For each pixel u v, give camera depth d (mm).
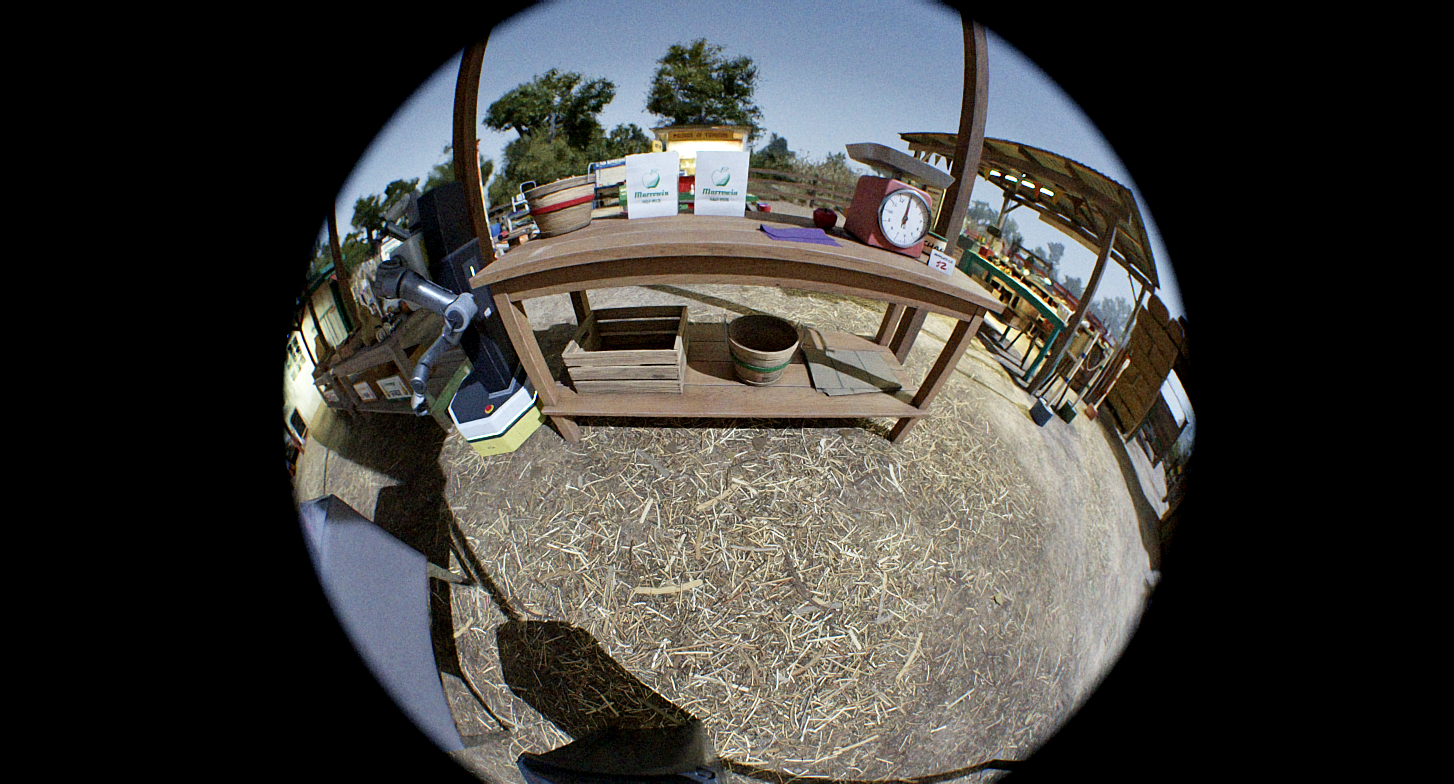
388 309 713
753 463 1119
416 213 303
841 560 857
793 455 1157
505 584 639
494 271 483
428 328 1865
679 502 981
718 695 526
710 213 796
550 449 1068
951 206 838
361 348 492
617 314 1059
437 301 445
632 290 2143
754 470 1097
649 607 711
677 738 337
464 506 791
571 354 826
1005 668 393
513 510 846
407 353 915
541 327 1738
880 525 948
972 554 823
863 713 448
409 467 805
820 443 1208
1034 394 1717
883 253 658
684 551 858
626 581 760
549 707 365
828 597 766
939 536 900
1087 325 1607
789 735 417
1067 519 831
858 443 1219
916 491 1051
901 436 1197
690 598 749
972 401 1511
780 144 49696
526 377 1006
